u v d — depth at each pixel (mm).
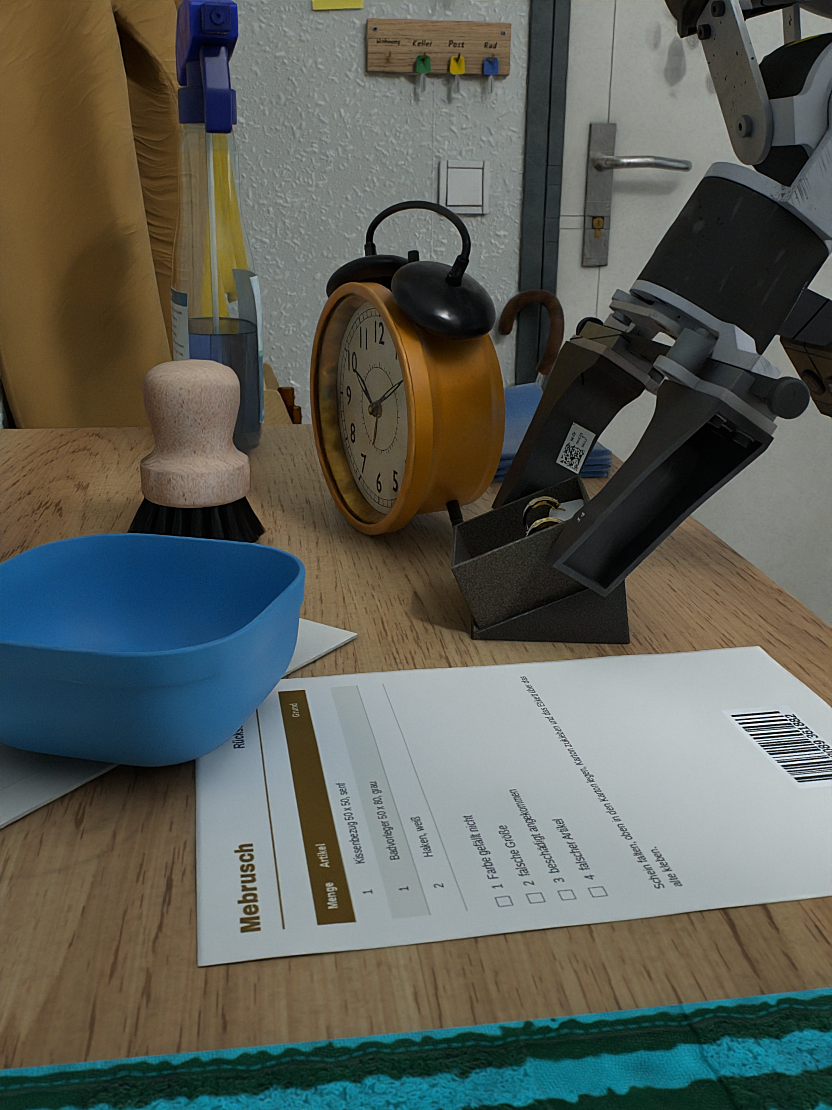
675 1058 219
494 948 257
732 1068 217
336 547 531
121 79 811
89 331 846
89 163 812
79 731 308
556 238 1802
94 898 272
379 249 1782
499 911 269
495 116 1741
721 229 402
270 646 333
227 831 300
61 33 794
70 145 813
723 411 364
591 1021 229
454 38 1683
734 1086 212
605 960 254
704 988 245
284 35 1664
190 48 629
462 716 366
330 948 255
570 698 381
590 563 413
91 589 393
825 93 385
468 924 265
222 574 388
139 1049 225
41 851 291
